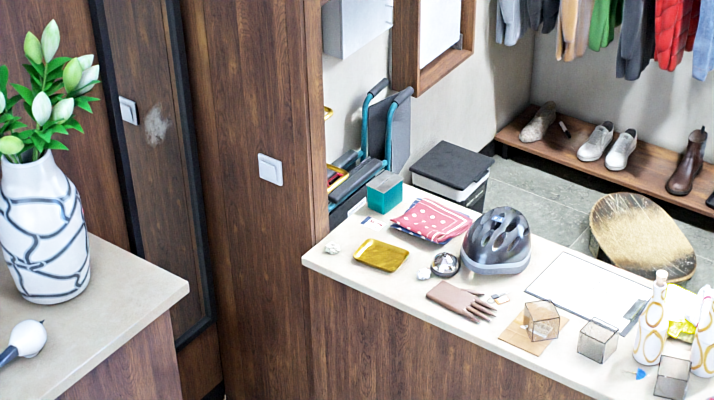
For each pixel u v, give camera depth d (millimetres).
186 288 2896
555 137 5396
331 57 4049
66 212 2693
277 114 3275
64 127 2530
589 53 5306
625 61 4665
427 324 3297
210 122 3475
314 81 3182
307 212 3415
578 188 5274
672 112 5201
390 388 3555
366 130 4252
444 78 4816
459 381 3340
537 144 5351
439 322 3215
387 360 3494
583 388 3005
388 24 4119
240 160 3481
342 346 3595
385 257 3430
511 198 5219
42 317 2792
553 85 5518
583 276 3344
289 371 3898
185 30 3330
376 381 3580
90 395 2755
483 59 5062
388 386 3556
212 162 3569
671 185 5004
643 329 2996
